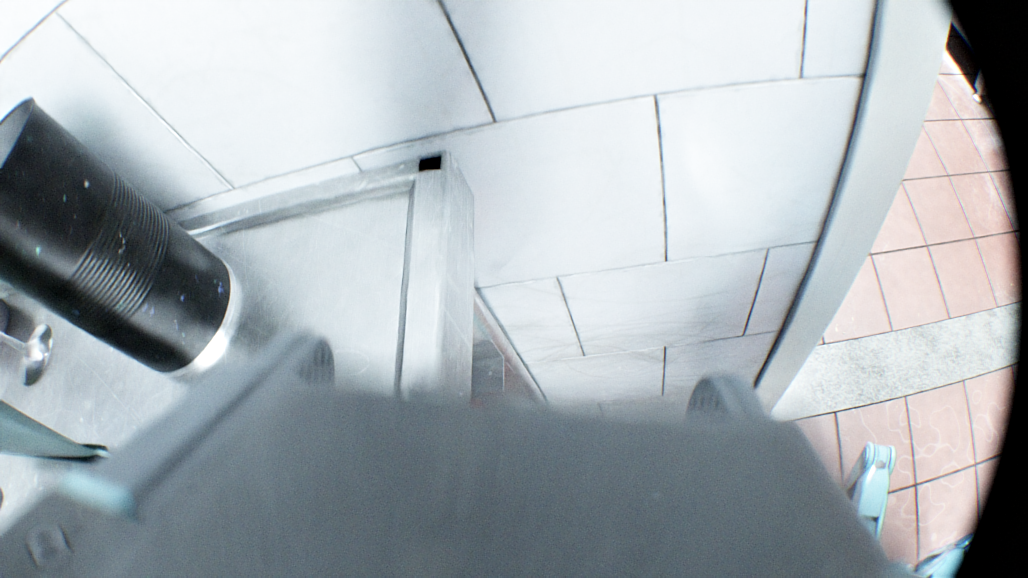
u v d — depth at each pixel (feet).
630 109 1.016
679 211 1.286
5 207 0.759
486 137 1.141
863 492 2.002
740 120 0.980
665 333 1.924
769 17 0.740
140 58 0.969
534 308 1.819
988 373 2.224
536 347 2.107
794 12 0.712
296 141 1.193
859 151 0.910
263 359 0.353
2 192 0.744
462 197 1.226
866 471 2.054
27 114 0.913
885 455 2.003
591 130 1.085
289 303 1.207
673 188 1.211
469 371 1.111
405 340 1.010
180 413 0.276
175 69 1.001
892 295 2.928
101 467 0.219
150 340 1.120
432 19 0.885
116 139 1.191
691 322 1.829
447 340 1.012
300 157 1.242
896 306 2.881
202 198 1.401
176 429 0.258
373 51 0.959
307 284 1.210
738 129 1.004
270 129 1.161
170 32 0.914
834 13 0.678
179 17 0.883
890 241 3.076
